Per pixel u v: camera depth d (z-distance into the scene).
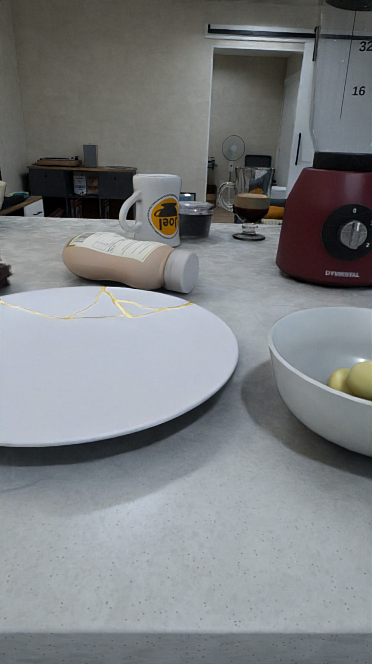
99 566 0.192
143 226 0.752
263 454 0.265
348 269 0.557
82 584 0.184
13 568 0.190
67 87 4.739
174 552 0.200
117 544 0.203
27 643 0.170
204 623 0.171
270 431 0.287
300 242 0.575
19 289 0.532
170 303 0.440
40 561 0.193
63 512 0.219
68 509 0.221
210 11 4.473
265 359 0.383
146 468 0.250
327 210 0.540
